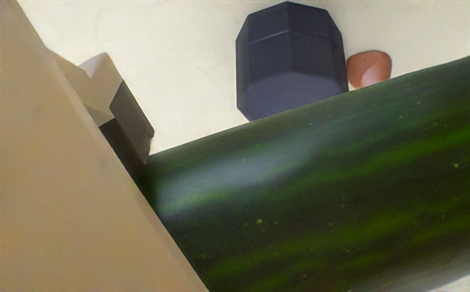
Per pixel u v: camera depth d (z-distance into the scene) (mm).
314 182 101
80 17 381
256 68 361
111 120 94
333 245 99
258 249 97
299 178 101
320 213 99
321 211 99
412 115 109
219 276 96
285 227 98
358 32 397
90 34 394
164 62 417
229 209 99
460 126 107
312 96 368
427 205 102
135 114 104
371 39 402
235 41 400
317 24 372
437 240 104
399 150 104
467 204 104
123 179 58
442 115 109
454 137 106
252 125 115
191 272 64
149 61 416
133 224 55
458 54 414
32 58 52
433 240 104
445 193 103
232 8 379
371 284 104
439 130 106
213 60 417
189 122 472
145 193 101
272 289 98
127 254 52
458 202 103
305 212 99
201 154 109
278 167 103
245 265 97
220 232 97
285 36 362
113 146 96
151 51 408
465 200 104
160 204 99
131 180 62
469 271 116
